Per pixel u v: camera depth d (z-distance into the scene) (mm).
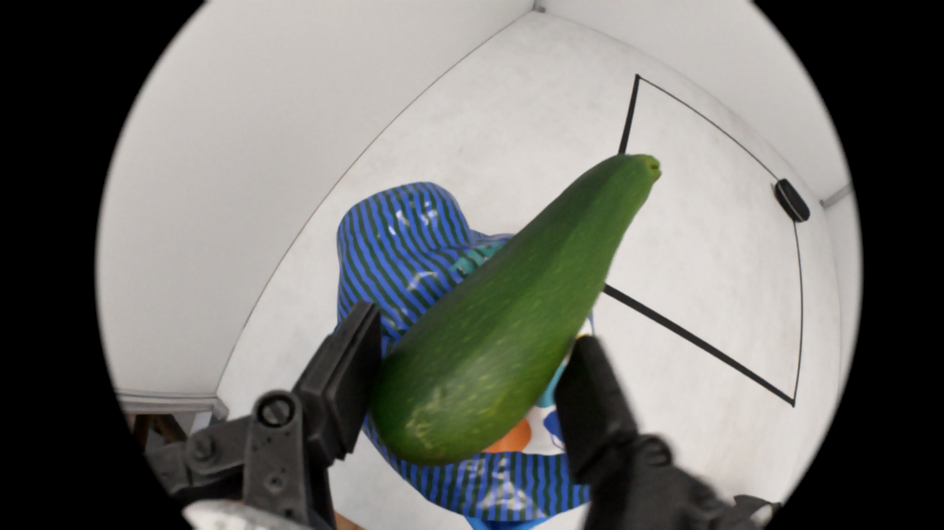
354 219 214
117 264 106
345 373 59
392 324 189
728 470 275
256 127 213
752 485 258
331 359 59
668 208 425
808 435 280
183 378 211
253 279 306
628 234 399
